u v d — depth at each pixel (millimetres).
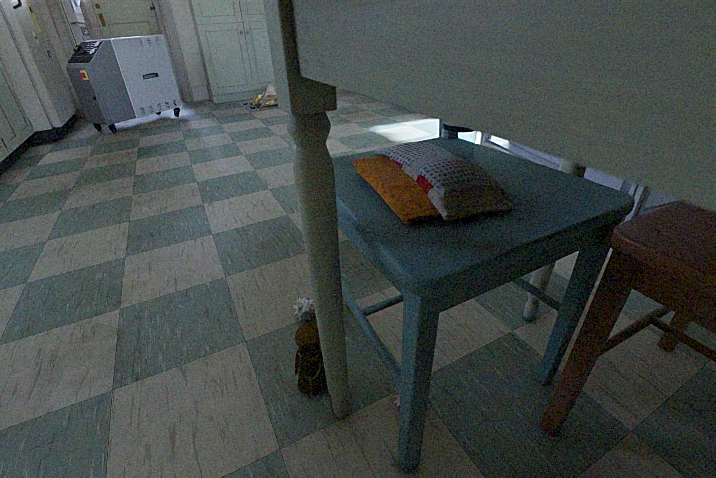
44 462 639
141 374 811
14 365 836
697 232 430
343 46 253
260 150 2226
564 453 632
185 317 970
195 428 697
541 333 879
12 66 2323
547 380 743
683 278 382
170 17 3354
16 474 619
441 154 531
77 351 873
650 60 95
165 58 2939
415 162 513
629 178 109
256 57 3589
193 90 3736
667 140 97
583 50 110
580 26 109
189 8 3403
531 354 825
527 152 1592
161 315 979
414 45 183
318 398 749
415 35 180
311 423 702
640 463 608
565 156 126
